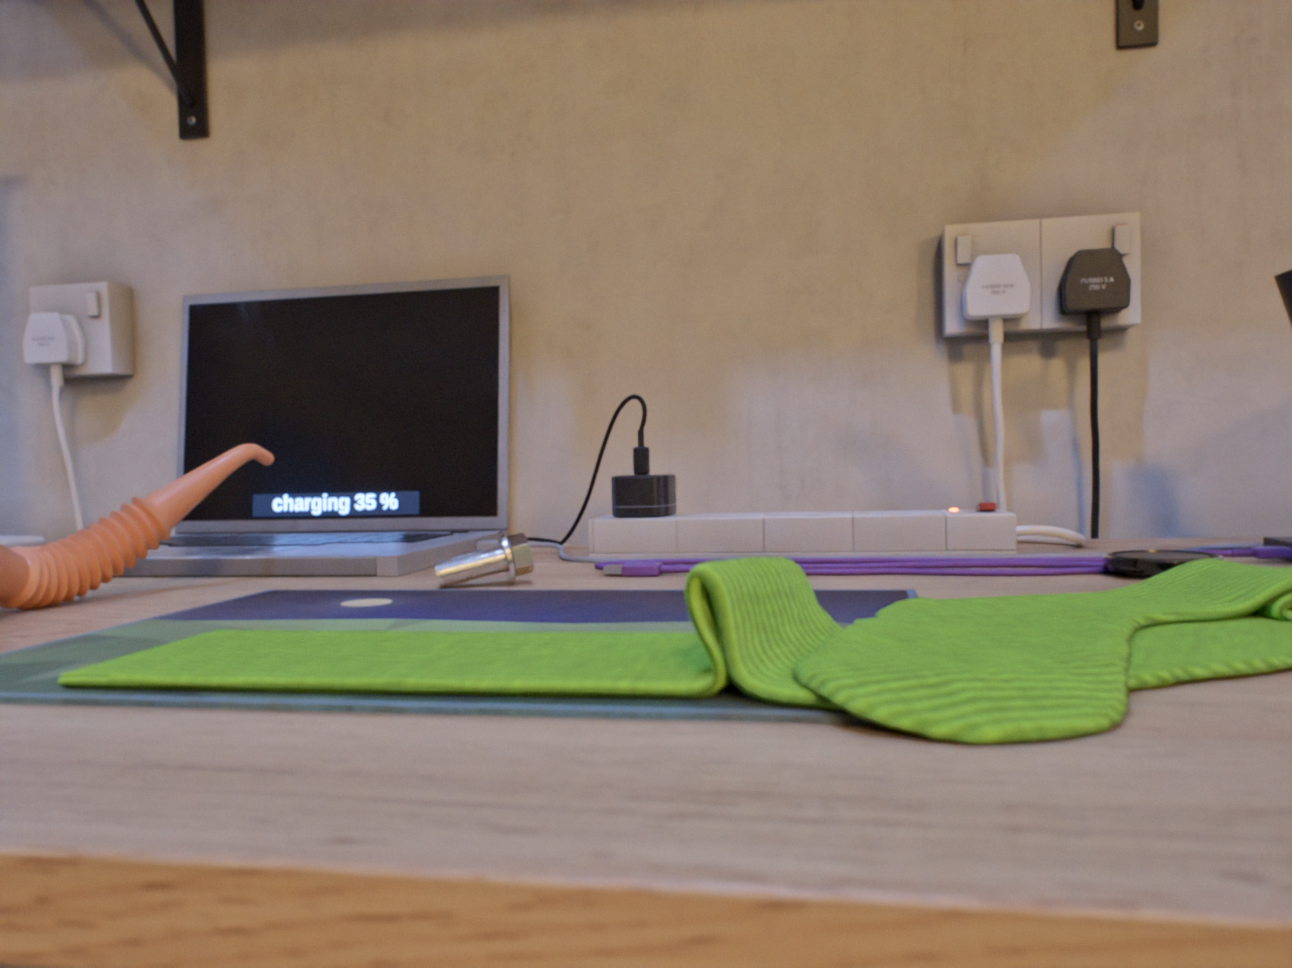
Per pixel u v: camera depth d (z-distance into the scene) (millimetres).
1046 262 817
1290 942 160
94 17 1010
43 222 1032
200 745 276
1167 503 839
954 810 211
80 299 989
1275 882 173
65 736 289
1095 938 165
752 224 894
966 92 855
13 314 1043
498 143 936
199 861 197
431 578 660
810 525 726
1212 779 226
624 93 911
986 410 863
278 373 943
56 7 1018
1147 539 801
